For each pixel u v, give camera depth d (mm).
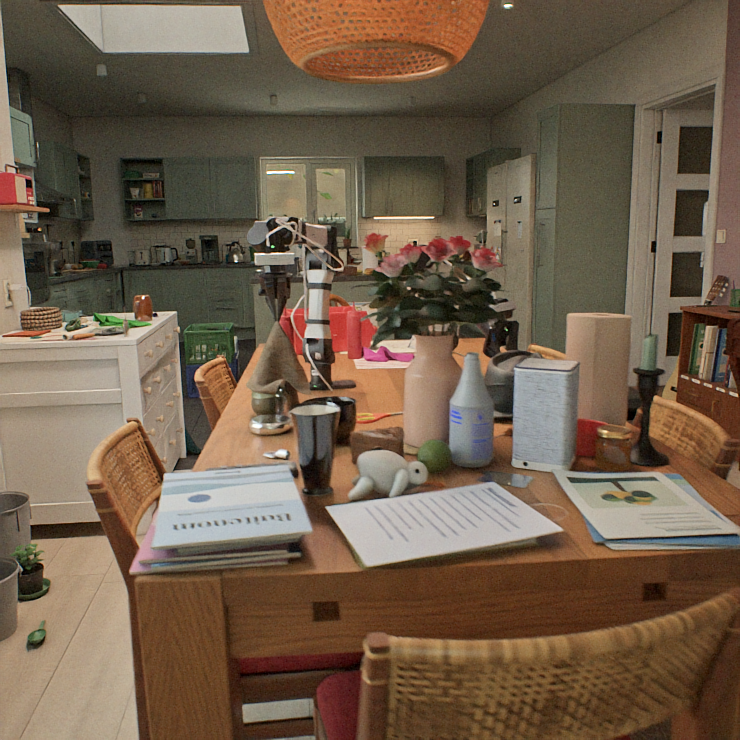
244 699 1243
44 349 2630
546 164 5361
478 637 960
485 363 2367
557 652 672
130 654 1993
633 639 687
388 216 8507
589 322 1437
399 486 1131
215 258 8286
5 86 3094
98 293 6937
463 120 8649
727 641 768
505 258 6350
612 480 1198
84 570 2513
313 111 8159
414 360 1407
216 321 8174
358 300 5215
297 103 7654
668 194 5120
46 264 5364
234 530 935
